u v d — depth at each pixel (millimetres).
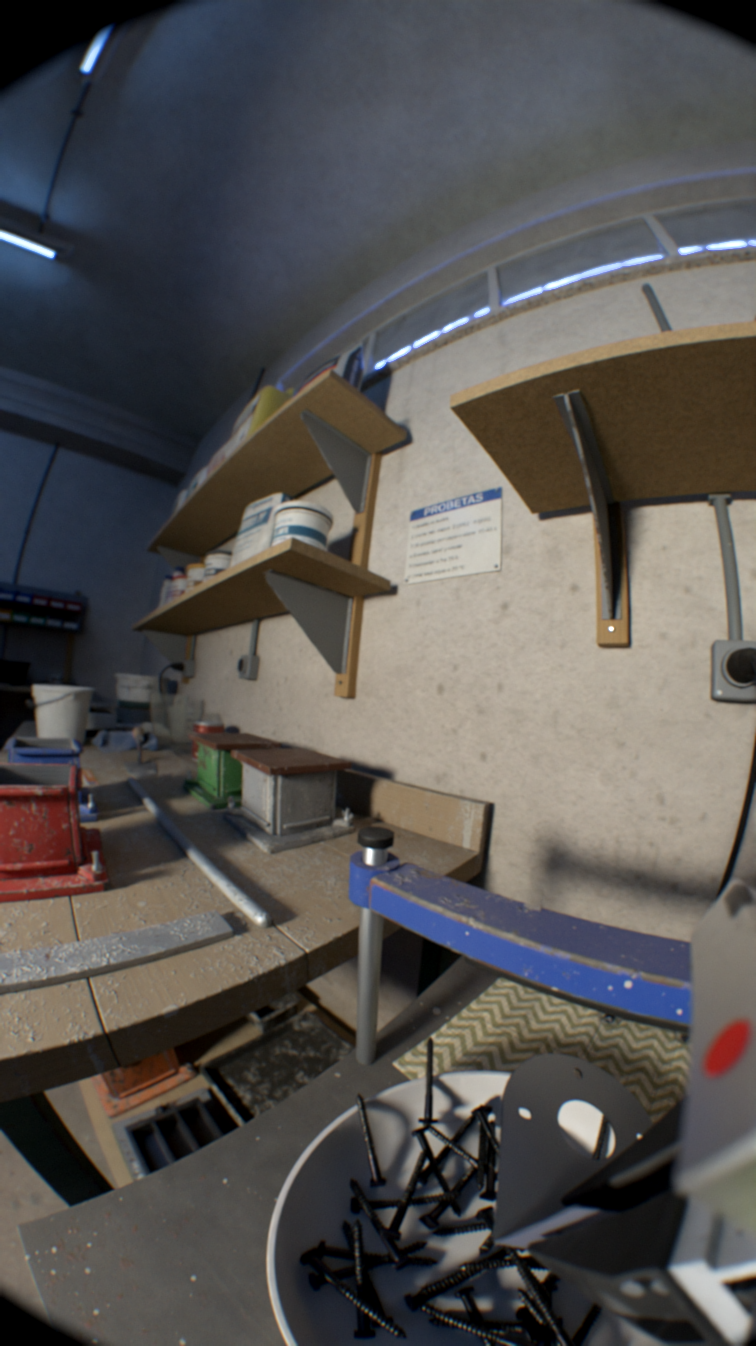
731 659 323
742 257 244
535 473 415
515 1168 68
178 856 386
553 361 246
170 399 1560
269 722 975
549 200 489
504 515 583
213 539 1261
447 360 686
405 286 842
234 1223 63
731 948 52
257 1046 577
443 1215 86
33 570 1482
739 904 63
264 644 1024
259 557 562
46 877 234
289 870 412
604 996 121
